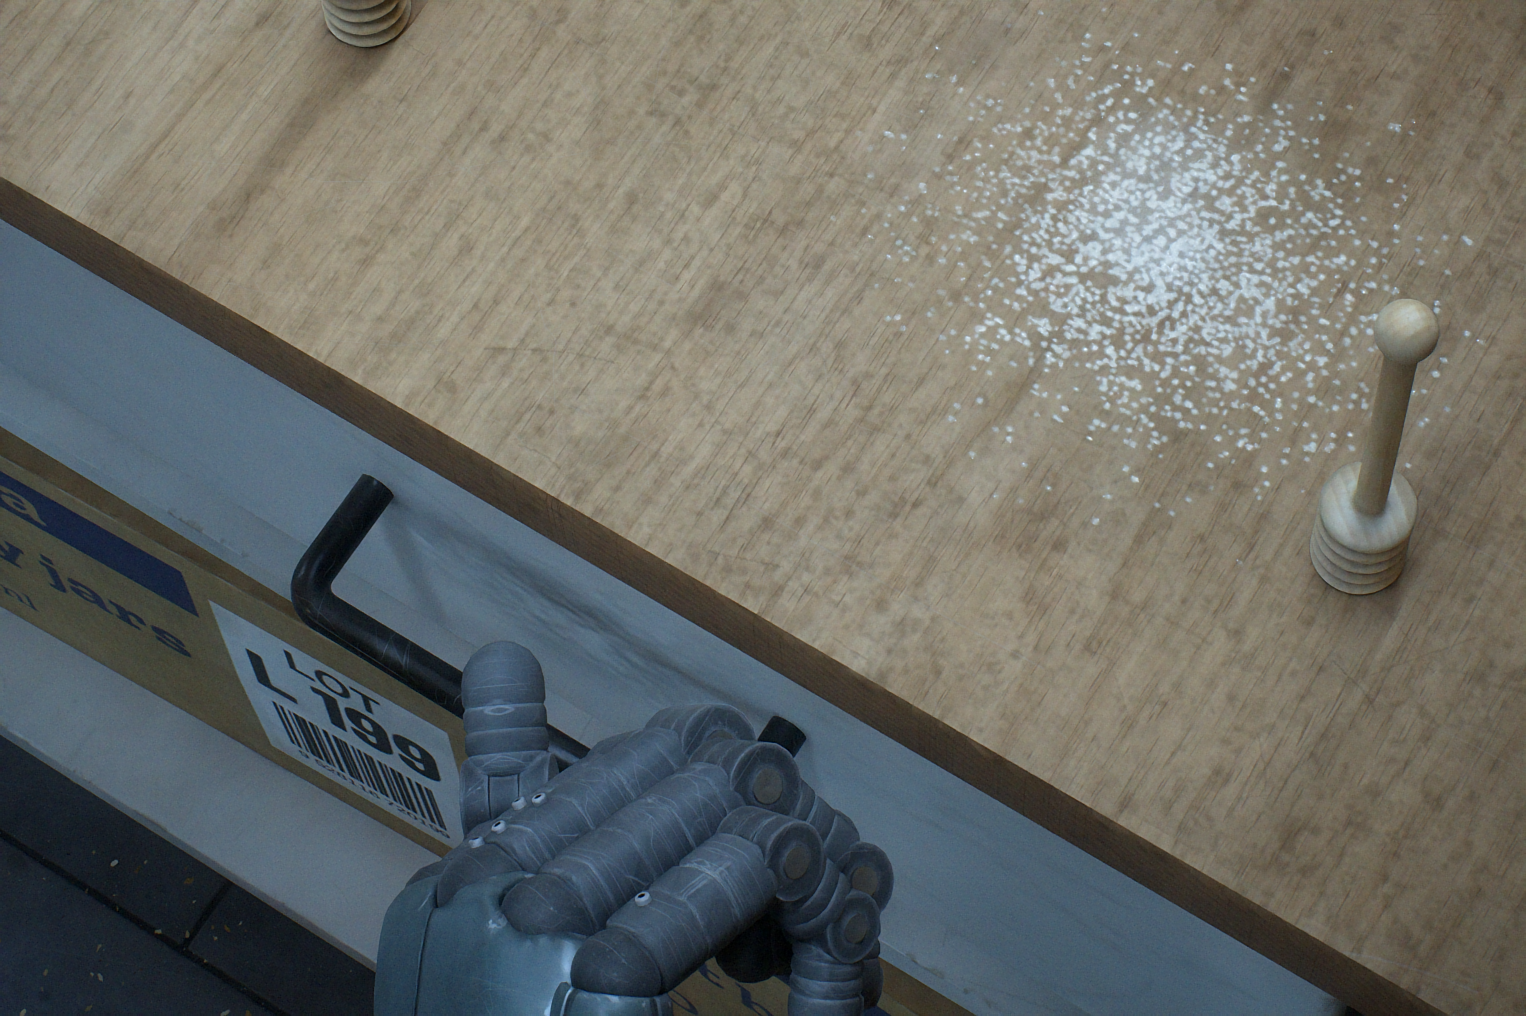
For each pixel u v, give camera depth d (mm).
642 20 881
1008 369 834
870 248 850
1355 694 794
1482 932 769
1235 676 797
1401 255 844
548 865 646
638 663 928
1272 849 779
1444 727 790
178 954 1654
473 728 707
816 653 806
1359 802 783
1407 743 789
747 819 646
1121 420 827
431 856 1558
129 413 1012
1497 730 789
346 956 1650
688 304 845
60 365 1013
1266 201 851
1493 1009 761
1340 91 864
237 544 1226
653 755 671
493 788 702
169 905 1665
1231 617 804
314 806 1571
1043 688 798
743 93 871
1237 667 798
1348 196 851
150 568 1424
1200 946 854
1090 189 855
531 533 893
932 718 797
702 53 876
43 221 874
